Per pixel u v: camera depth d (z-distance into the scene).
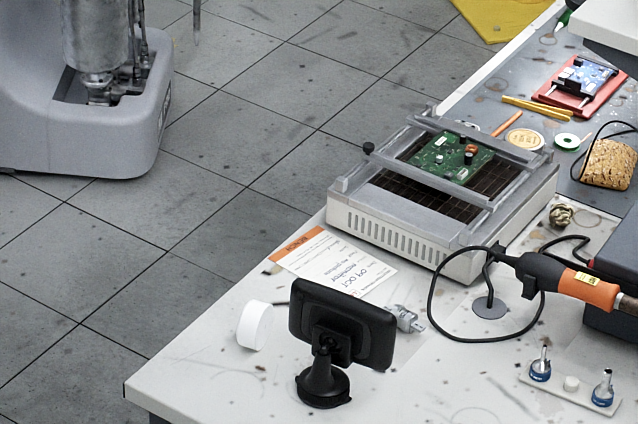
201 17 4.221
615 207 2.294
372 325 1.858
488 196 2.188
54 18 3.721
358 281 2.105
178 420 1.876
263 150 3.710
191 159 3.655
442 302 2.084
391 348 1.876
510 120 2.459
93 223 3.416
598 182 2.329
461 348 2.007
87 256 3.316
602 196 2.315
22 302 3.169
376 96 3.951
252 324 1.937
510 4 4.391
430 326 2.040
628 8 1.739
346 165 3.684
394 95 3.962
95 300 3.196
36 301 3.177
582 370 1.987
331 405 1.888
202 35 4.141
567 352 2.015
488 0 4.400
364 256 2.153
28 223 3.395
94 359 3.044
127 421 2.905
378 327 1.857
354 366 1.962
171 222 3.444
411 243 2.123
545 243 2.211
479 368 1.977
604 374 1.905
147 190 3.537
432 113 2.335
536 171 2.240
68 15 3.362
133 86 3.571
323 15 4.281
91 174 3.515
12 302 3.165
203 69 3.996
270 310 1.972
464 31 4.266
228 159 3.667
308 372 1.909
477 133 2.312
